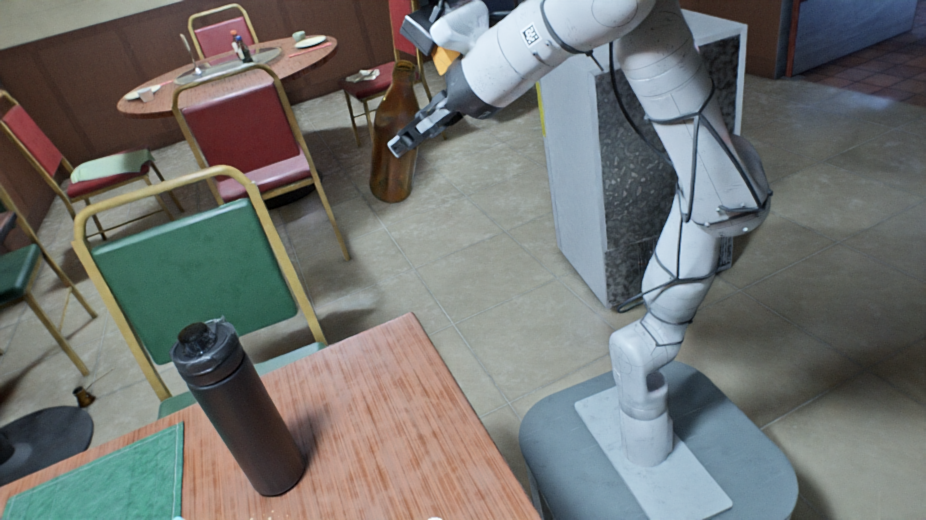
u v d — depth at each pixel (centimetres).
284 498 75.2
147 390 218.2
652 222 186.9
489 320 211.1
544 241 246.7
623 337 100.8
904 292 181.3
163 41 445.7
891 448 140.6
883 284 185.9
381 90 334.4
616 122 165.7
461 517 67.8
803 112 296.2
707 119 58.4
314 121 453.2
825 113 290.4
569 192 202.1
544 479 119.3
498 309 215.3
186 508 77.0
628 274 195.4
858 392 155.2
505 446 164.1
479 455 74.5
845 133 270.0
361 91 330.2
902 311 175.1
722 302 194.2
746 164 66.2
